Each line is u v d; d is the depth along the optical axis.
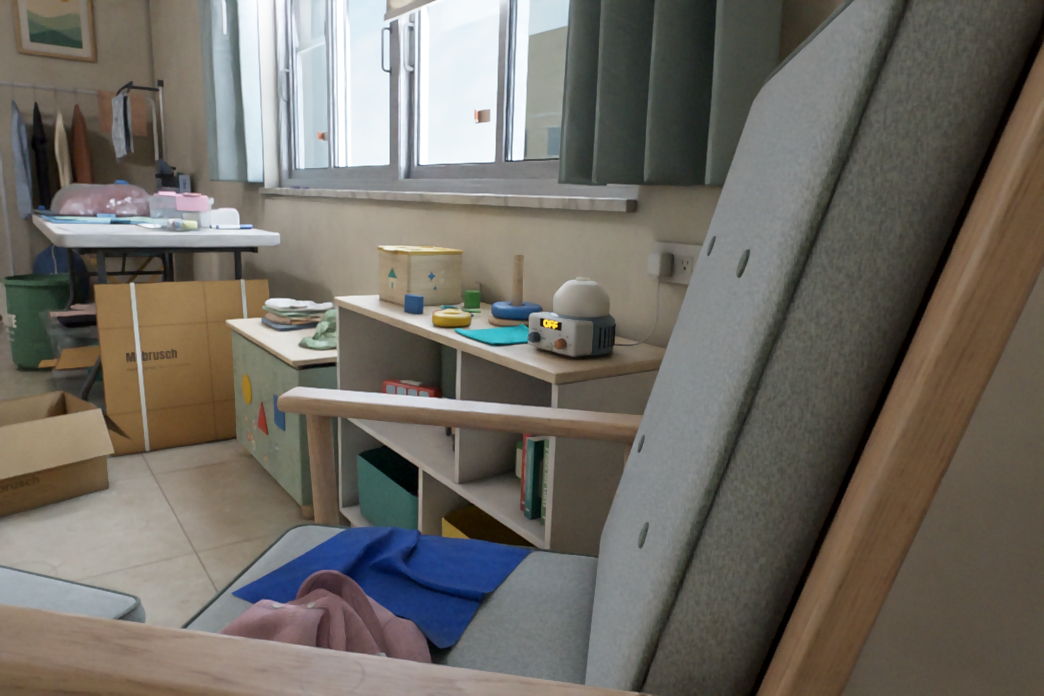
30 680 0.414
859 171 0.368
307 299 2.962
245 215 3.581
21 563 1.718
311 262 2.883
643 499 0.621
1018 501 0.905
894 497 0.361
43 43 4.715
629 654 0.471
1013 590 0.920
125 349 2.401
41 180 4.482
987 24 0.342
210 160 3.292
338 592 0.730
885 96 0.360
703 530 0.425
